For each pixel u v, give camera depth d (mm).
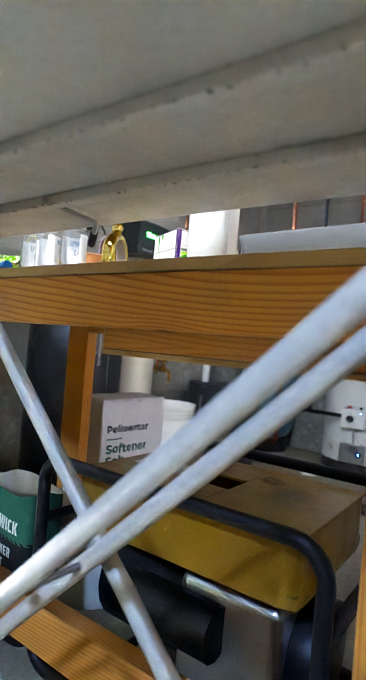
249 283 609
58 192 564
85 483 913
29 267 884
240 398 276
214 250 689
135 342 772
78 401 1419
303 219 3508
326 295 548
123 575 515
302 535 607
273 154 396
